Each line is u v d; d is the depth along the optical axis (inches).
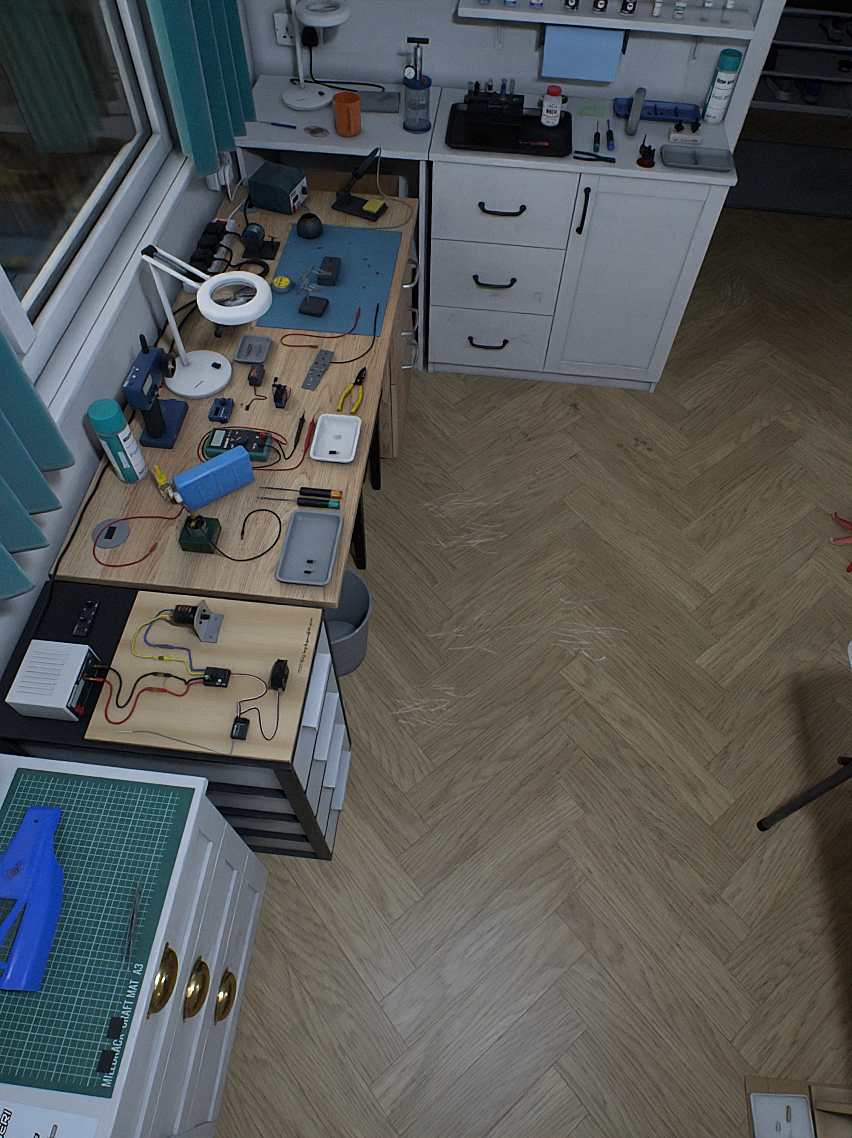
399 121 87.32
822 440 107.00
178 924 46.71
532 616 89.57
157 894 43.11
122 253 66.52
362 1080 63.59
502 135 86.02
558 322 101.55
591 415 108.46
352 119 81.93
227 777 54.20
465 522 97.09
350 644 77.70
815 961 69.55
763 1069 64.68
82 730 50.16
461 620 89.01
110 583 57.28
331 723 59.22
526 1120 62.30
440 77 92.05
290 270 78.34
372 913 71.00
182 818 45.55
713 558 94.97
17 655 53.10
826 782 63.54
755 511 99.40
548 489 100.53
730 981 68.49
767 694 84.68
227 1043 60.59
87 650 50.66
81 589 56.27
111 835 44.86
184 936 48.10
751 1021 66.72
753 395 111.75
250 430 65.55
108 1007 39.88
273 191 82.04
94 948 41.45
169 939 44.41
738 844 75.39
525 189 86.32
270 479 62.68
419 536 95.66
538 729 81.70
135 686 51.32
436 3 85.35
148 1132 43.66
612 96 91.85
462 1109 62.63
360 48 90.15
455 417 107.50
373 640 87.23
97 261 64.35
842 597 92.21
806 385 113.32
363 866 73.35
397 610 89.54
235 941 61.36
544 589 91.73
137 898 42.66
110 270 65.12
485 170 84.92
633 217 88.14
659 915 71.52
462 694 83.75
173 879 43.66
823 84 166.43
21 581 42.98
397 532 95.92
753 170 147.40
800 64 158.35
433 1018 66.31
